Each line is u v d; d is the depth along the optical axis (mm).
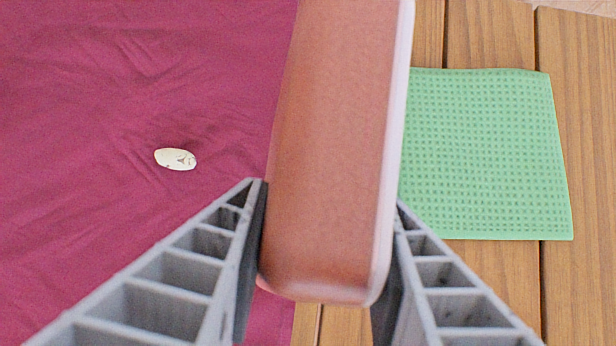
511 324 71
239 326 85
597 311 425
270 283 84
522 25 506
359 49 88
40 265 390
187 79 450
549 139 458
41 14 455
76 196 409
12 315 378
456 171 438
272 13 480
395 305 82
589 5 1464
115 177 417
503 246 434
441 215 423
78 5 462
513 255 432
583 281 432
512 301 420
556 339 414
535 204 439
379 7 90
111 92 439
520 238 434
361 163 84
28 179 409
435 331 67
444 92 459
